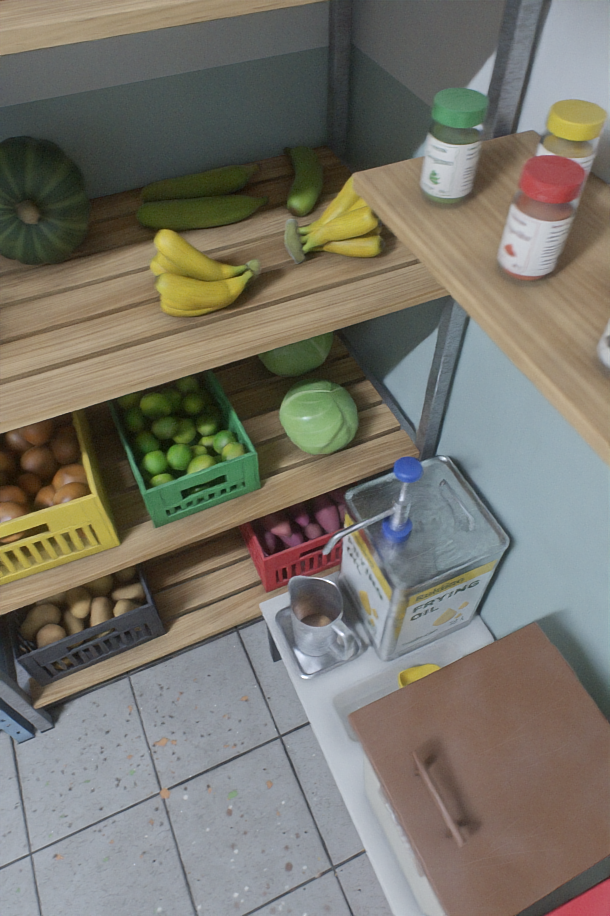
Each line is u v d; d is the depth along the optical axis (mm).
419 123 1061
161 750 1567
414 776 883
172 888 1397
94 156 1137
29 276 1035
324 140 1299
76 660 1487
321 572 1680
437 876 813
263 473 1329
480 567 1192
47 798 1504
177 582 1667
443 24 926
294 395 1284
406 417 1494
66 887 1399
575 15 719
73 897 1388
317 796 1505
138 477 1175
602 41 699
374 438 1403
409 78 1045
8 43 554
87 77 1043
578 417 537
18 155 929
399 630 1267
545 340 587
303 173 1132
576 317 606
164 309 960
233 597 1638
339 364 1522
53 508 1075
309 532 1643
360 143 1266
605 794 868
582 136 626
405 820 850
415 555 1168
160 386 1483
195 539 1247
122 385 888
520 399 1056
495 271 649
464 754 900
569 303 619
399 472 1035
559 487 1038
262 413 1444
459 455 1316
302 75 1185
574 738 912
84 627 1496
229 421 1325
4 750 1568
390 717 930
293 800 1500
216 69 1116
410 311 1305
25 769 1542
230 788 1516
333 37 1126
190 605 1625
